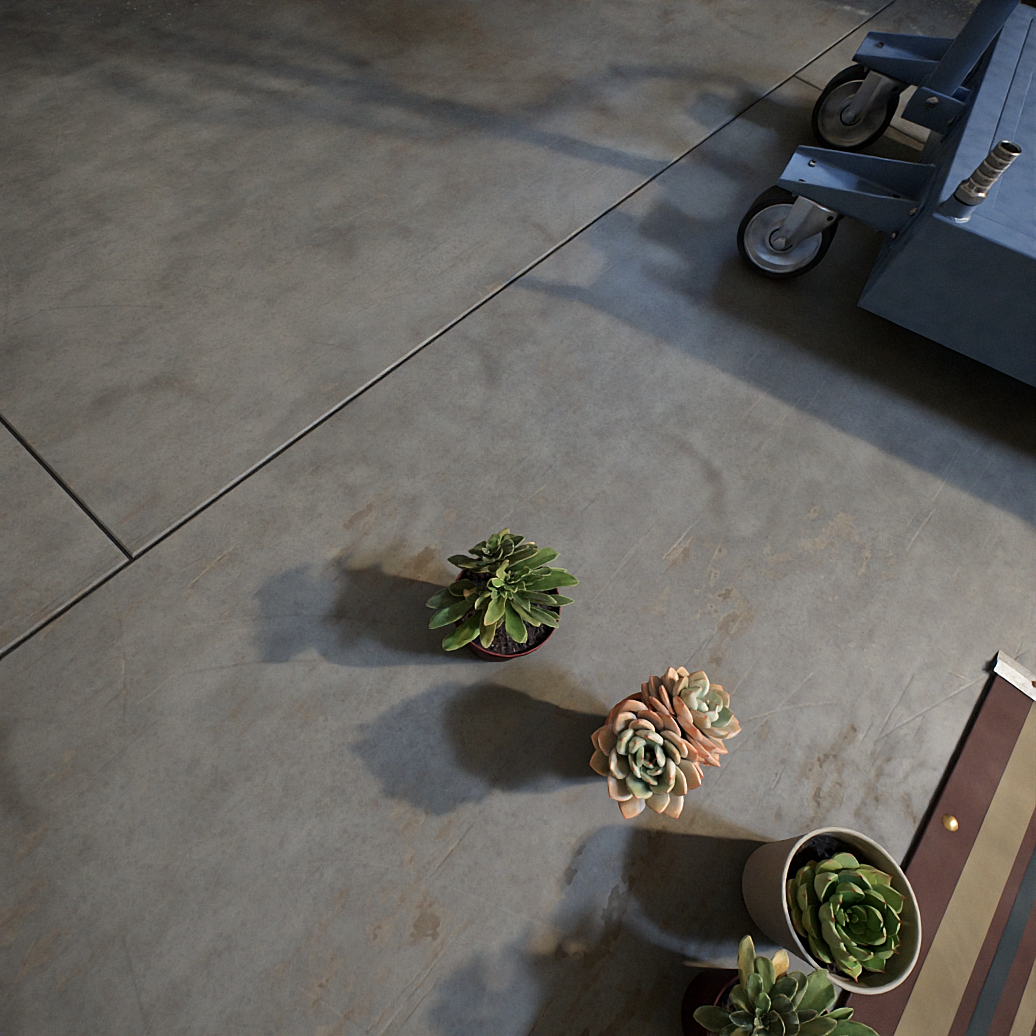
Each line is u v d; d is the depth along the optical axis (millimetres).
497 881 443
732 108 941
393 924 425
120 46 864
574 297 721
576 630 535
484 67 927
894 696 534
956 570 599
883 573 590
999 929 455
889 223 633
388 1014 402
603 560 568
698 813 476
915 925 385
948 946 447
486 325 688
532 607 426
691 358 694
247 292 677
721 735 396
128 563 527
